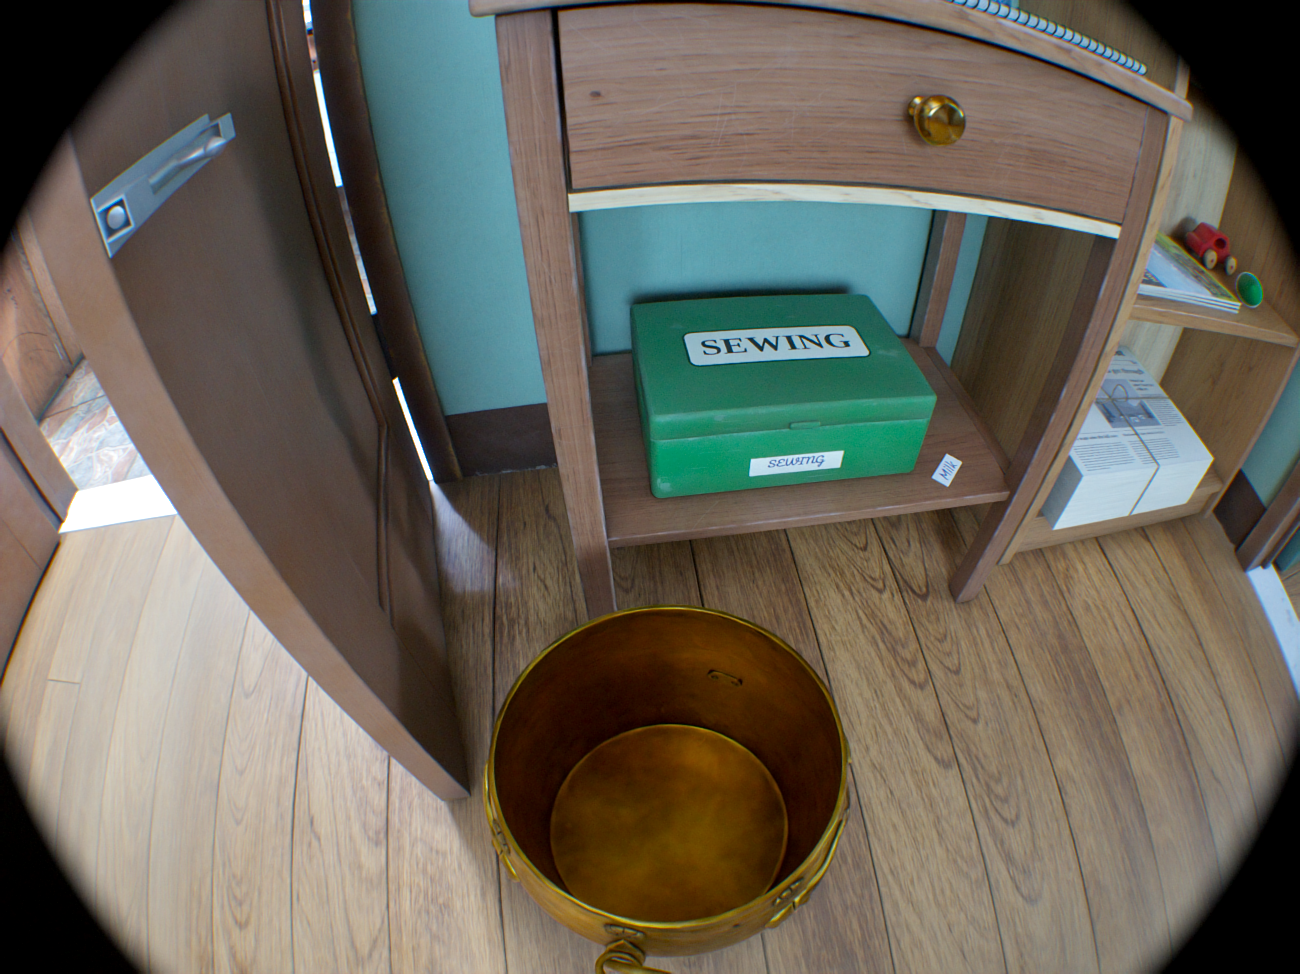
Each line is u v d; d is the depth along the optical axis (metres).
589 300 0.728
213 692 0.672
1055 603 0.730
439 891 0.532
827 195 0.344
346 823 0.575
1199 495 0.772
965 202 0.347
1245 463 0.711
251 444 0.292
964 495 0.599
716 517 0.591
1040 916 0.462
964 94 0.285
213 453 0.244
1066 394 0.487
